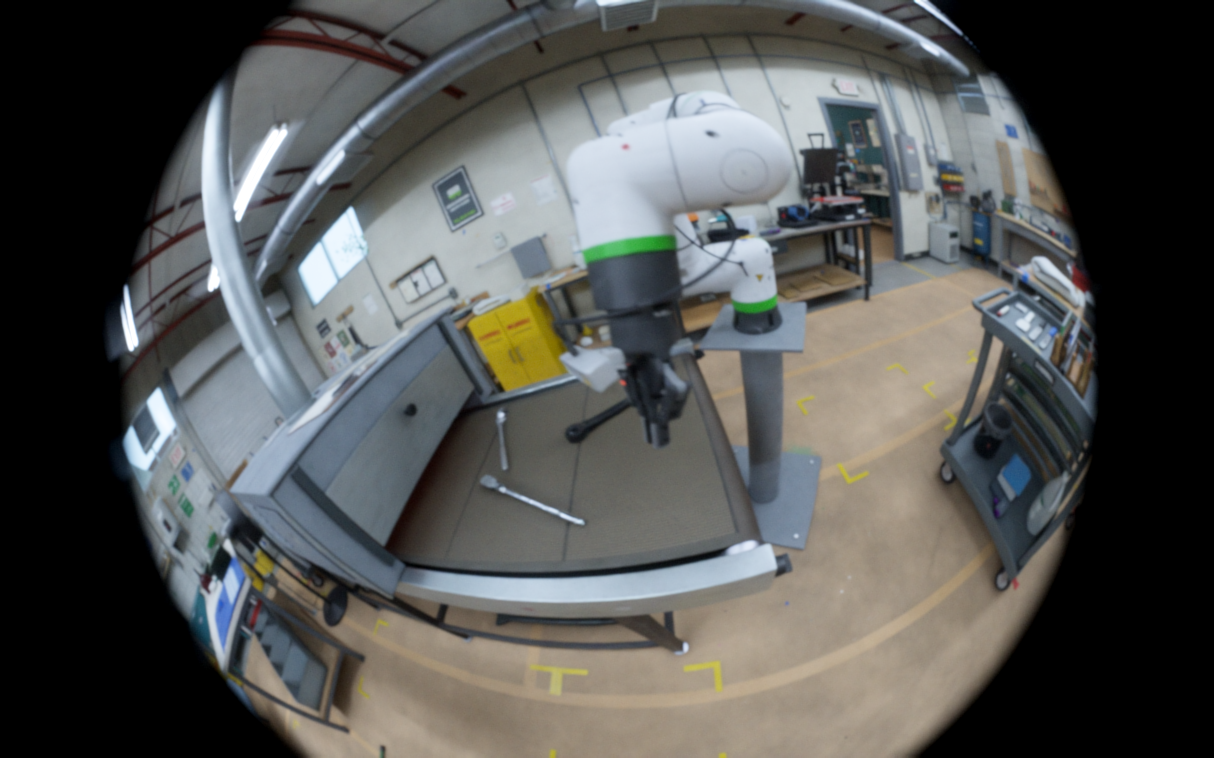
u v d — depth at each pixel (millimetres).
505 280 3019
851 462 1157
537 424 851
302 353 3308
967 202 1583
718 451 557
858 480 1065
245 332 480
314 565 918
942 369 1202
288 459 328
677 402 315
